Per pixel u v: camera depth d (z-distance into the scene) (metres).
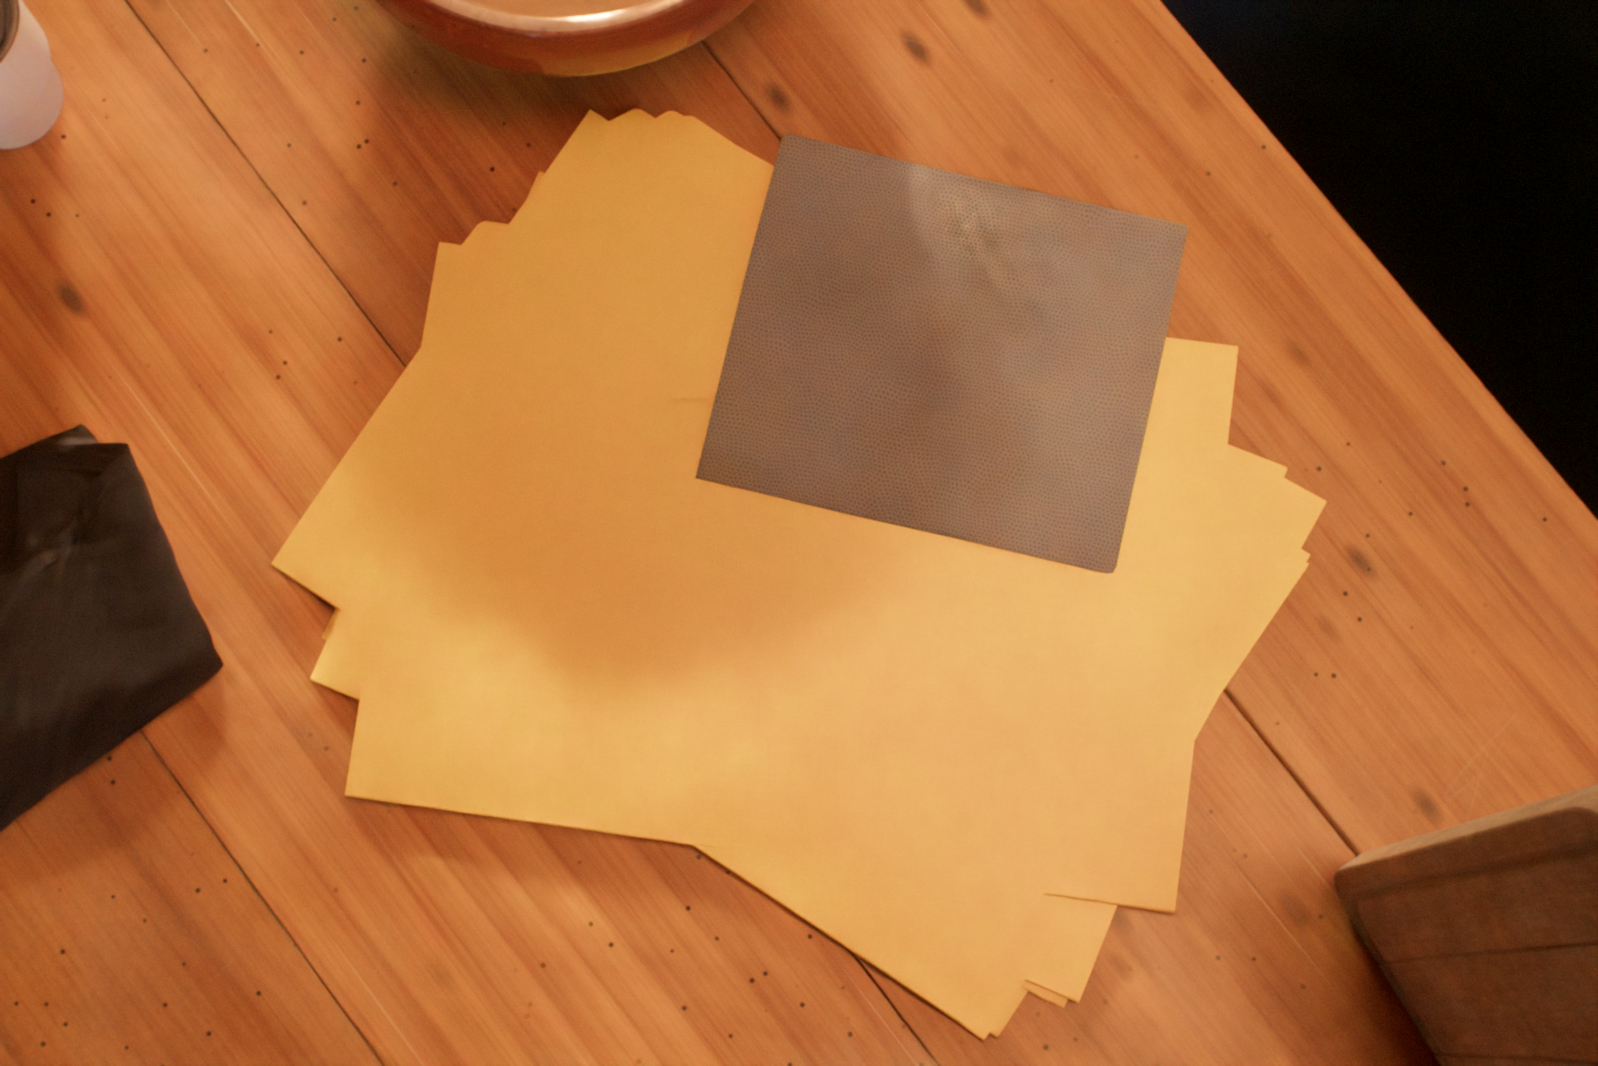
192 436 1.102
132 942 1.063
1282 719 1.078
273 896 1.066
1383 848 0.992
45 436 1.102
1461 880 0.872
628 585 1.078
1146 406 1.092
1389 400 1.103
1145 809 1.062
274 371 1.107
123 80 1.131
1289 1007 1.057
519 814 1.063
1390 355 1.107
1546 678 1.081
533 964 1.061
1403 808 1.072
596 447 1.090
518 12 1.115
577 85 1.130
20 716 1.058
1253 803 1.072
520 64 1.042
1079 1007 1.057
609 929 1.063
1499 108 1.232
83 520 1.074
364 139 1.126
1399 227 1.361
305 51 1.133
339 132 1.126
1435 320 1.387
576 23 1.019
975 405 1.092
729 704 1.069
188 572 1.091
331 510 1.085
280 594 1.089
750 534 1.083
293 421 1.103
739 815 1.062
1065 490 1.085
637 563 1.080
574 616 1.075
